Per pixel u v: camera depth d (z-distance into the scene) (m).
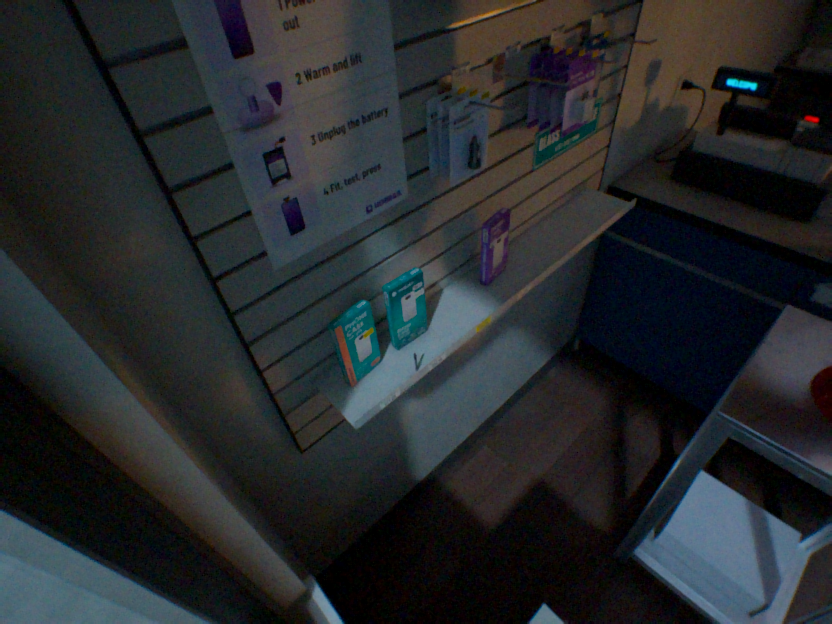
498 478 1.764
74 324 0.366
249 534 0.648
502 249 1.075
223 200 0.619
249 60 0.551
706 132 1.394
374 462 1.352
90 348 0.364
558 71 0.888
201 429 0.820
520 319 1.581
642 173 1.563
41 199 0.494
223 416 0.841
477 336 1.413
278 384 0.874
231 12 0.513
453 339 0.984
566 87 0.931
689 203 1.409
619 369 2.046
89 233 0.543
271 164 0.639
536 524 1.629
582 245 1.173
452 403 1.533
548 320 1.779
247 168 0.618
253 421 0.904
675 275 1.559
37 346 0.336
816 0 2.204
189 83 0.521
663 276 1.596
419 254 0.978
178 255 0.633
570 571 1.511
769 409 0.882
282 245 0.719
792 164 1.259
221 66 0.533
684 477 1.069
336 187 0.737
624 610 1.420
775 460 0.853
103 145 0.509
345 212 0.775
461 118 0.772
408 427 1.393
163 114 0.519
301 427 1.002
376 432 1.271
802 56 2.243
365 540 1.593
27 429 0.317
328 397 0.902
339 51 0.626
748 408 0.888
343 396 0.901
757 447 0.867
